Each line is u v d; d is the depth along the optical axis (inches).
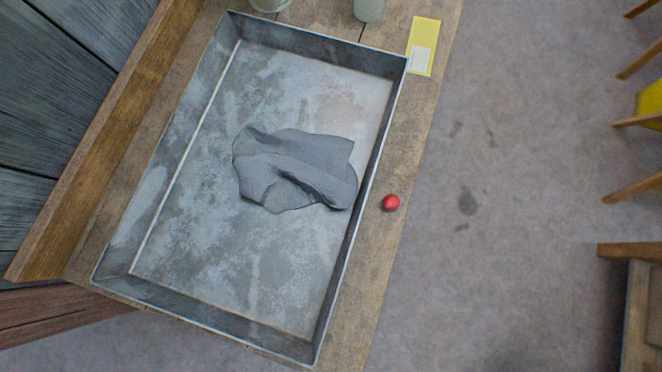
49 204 15.29
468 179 51.64
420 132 18.31
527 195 50.68
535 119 54.12
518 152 52.64
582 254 48.08
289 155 17.70
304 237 16.77
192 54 20.12
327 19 20.56
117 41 16.58
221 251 16.69
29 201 14.70
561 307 46.20
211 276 16.36
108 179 17.81
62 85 14.52
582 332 45.26
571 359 44.39
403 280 47.76
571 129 53.47
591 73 56.17
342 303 15.96
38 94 13.64
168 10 18.28
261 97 19.04
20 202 14.32
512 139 53.27
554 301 46.44
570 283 47.04
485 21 59.64
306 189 16.99
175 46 19.75
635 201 49.99
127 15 16.69
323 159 17.24
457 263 48.21
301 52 19.50
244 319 15.52
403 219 17.01
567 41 58.03
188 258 16.64
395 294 47.26
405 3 20.74
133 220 15.97
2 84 12.28
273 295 16.04
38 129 14.09
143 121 18.95
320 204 17.22
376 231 16.87
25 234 15.00
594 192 50.54
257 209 17.23
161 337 46.51
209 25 20.68
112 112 16.68
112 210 17.55
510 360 44.55
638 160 51.76
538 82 55.97
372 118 18.49
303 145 17.18
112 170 17.89
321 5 20.87
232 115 18.78
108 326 47.10
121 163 18.28
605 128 53.36
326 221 16.96
